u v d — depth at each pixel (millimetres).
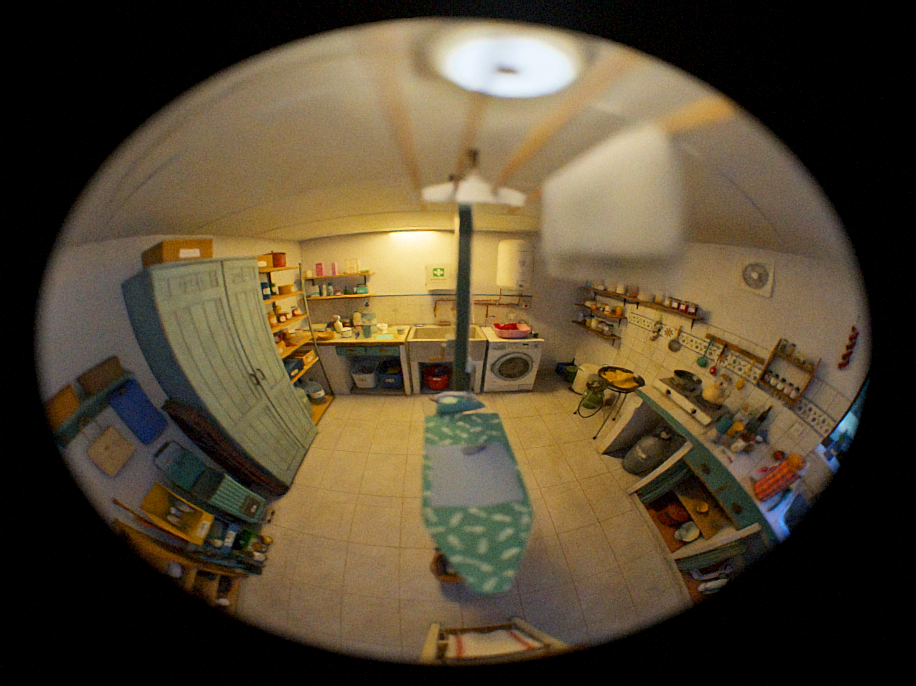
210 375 758
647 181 155
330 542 734
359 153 454
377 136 358
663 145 89
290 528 757
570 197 343
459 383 1294
